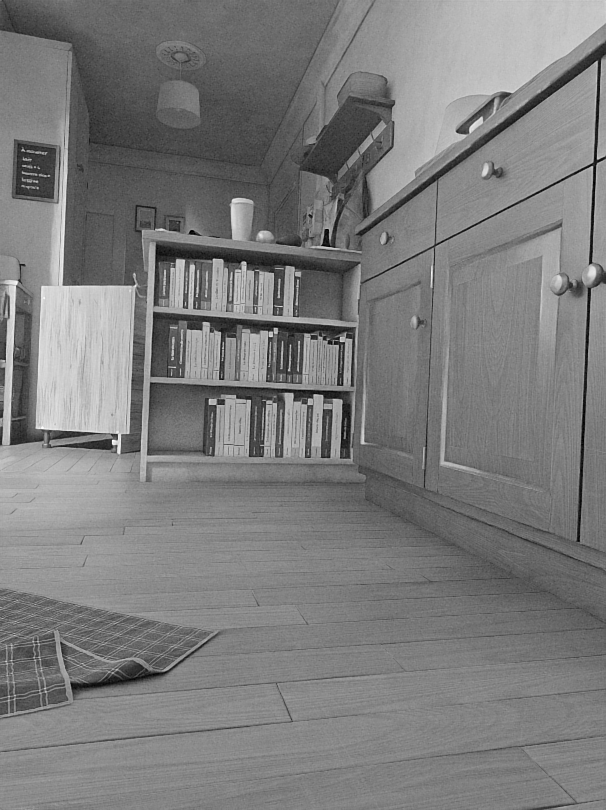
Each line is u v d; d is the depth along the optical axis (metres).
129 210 5.624
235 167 5.785
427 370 1.345
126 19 3.597
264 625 0.781
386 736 0.535
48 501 1.567
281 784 0.462
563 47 1.633
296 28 3.614
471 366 1.162
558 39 1.655
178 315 2.037
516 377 1.017
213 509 1.553
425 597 0.922
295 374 2.103
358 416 1.782
